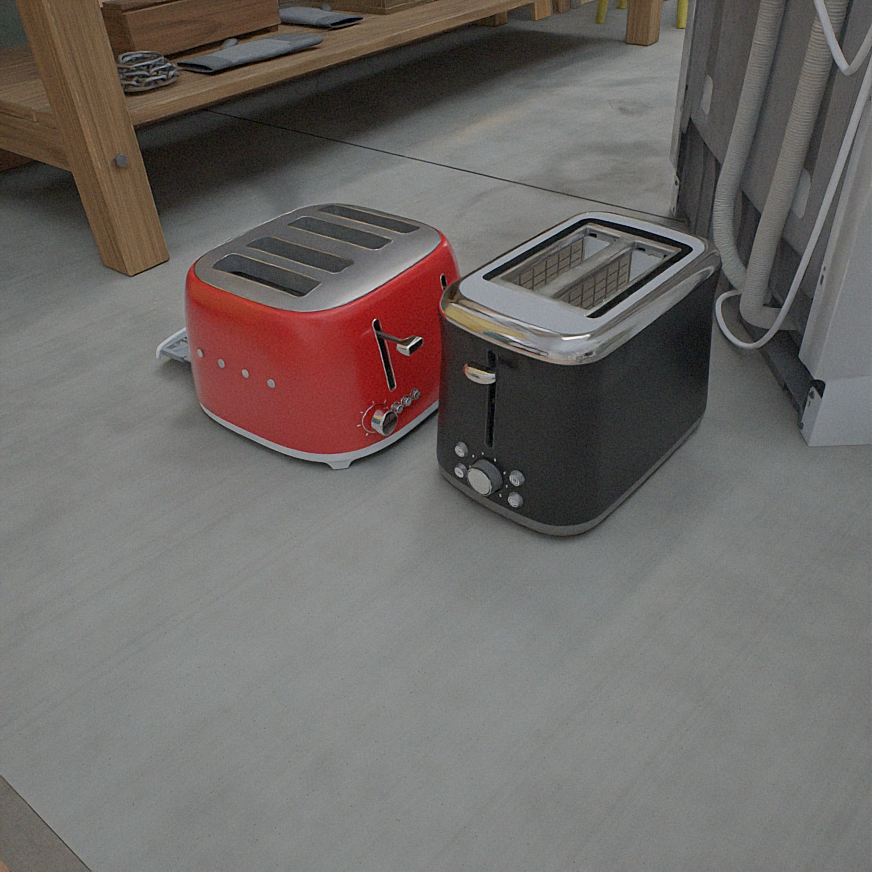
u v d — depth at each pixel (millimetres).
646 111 1700
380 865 489
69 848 502
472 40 2284
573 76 1942
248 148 1576
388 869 487
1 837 508
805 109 716
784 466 774
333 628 633
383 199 1345
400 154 1524
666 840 496
